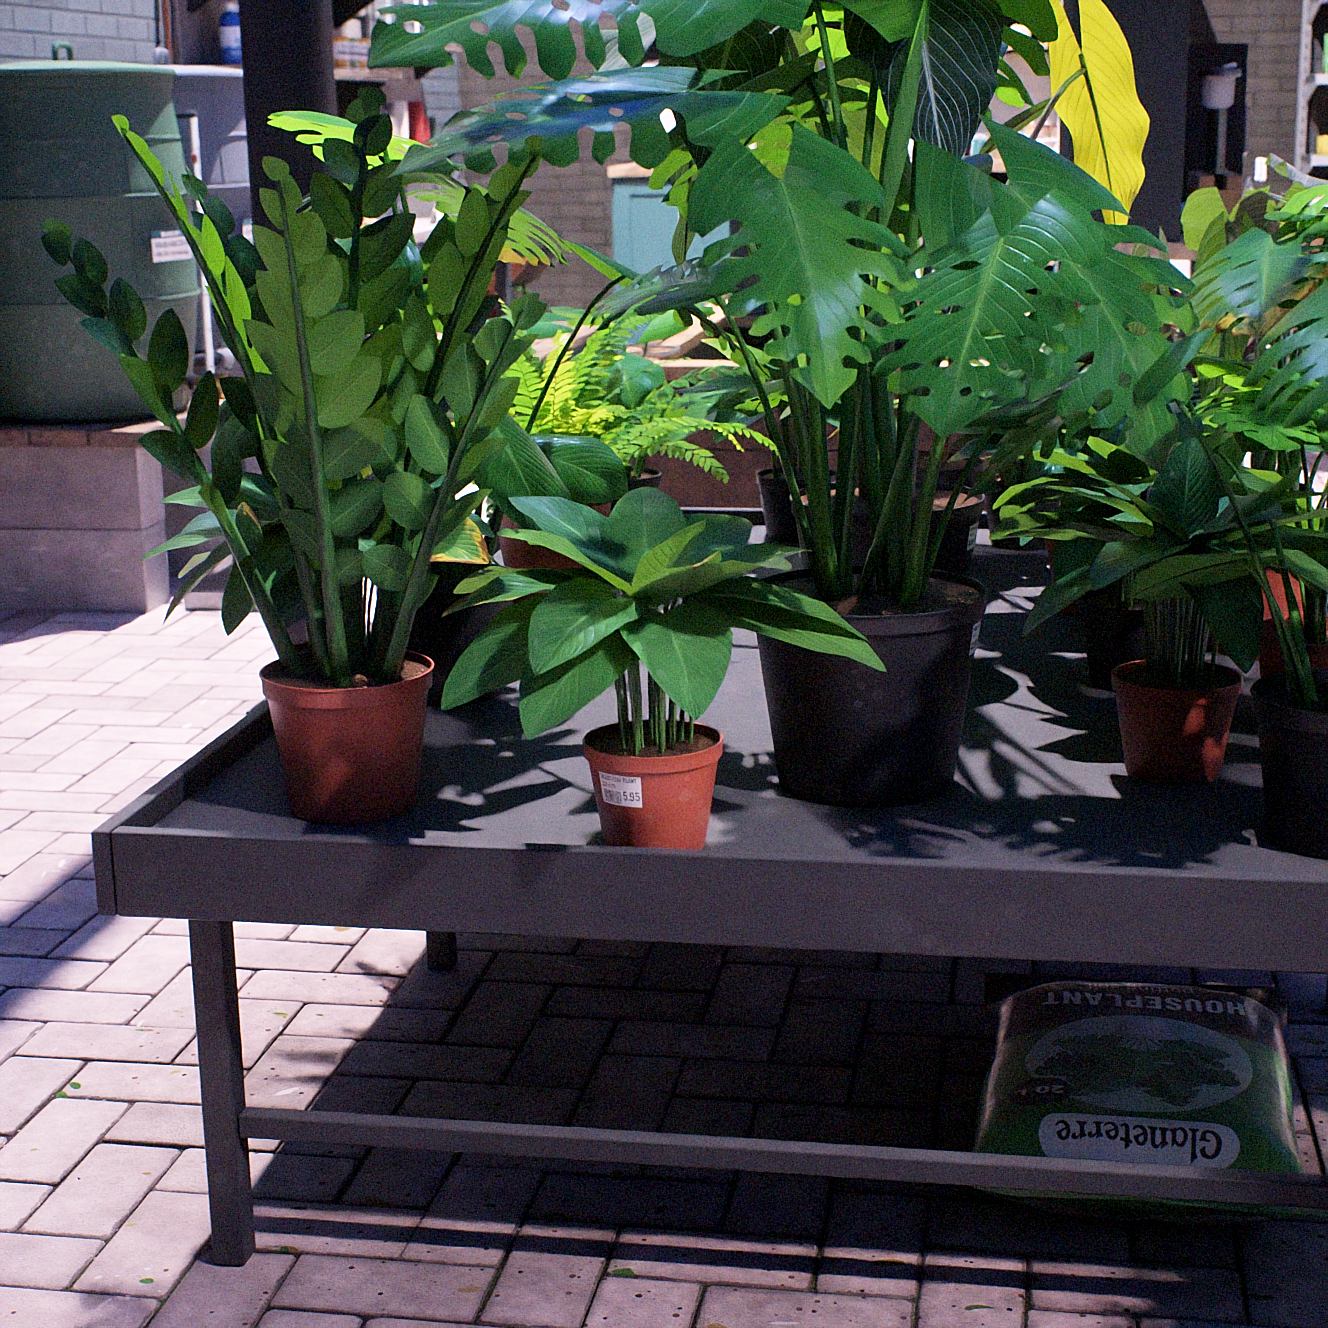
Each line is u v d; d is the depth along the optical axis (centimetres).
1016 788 219.7
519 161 180.2
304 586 209.6
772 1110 253.7
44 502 516.0
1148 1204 220.1
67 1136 250.4
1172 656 218.4
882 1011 280.9
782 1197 233.1
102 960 303.4
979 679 262.1
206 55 685.5
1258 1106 227.4
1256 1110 226.4
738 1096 257.5
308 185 402.4
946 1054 268.6
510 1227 227.9
